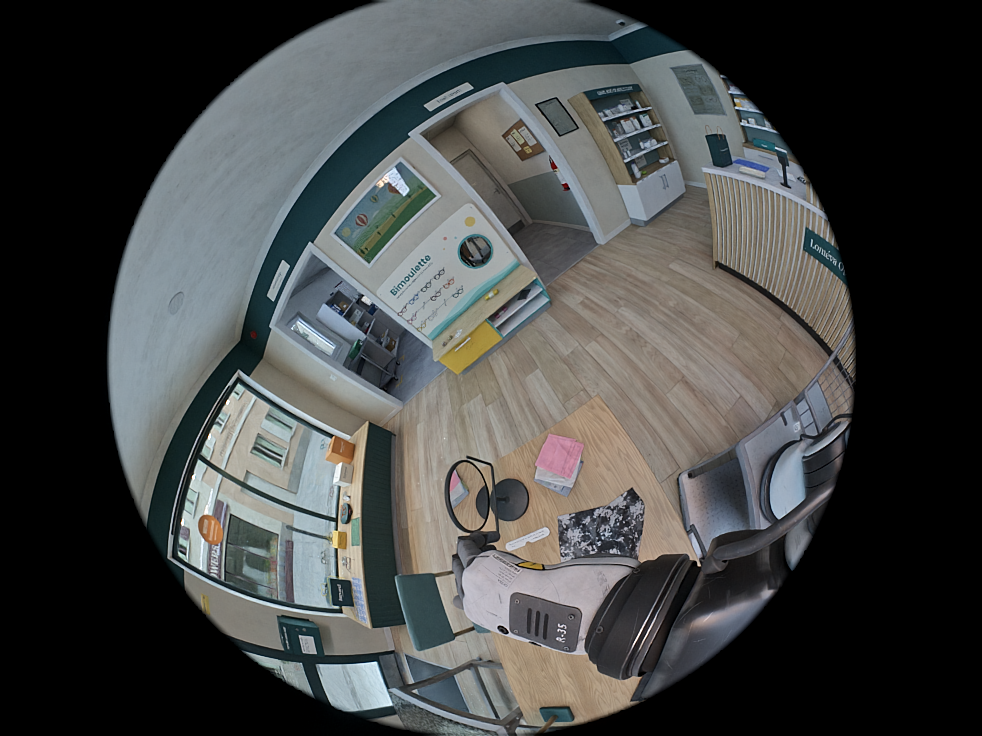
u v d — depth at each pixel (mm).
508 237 1868
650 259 1512
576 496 483
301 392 2218
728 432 579
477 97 874
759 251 394
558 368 1663
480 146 2505
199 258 375
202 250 370
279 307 1605
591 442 547
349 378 2421
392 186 1330
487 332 2086
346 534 1437
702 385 821
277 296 1538
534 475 598
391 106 788
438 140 2428
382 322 4438
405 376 3491
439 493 1694
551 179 2078
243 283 1158
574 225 2612
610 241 2021
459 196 1537
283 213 1066
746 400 545
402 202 1450
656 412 982
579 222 2445
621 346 1372
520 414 1662
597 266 1963
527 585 65
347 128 786
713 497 428
